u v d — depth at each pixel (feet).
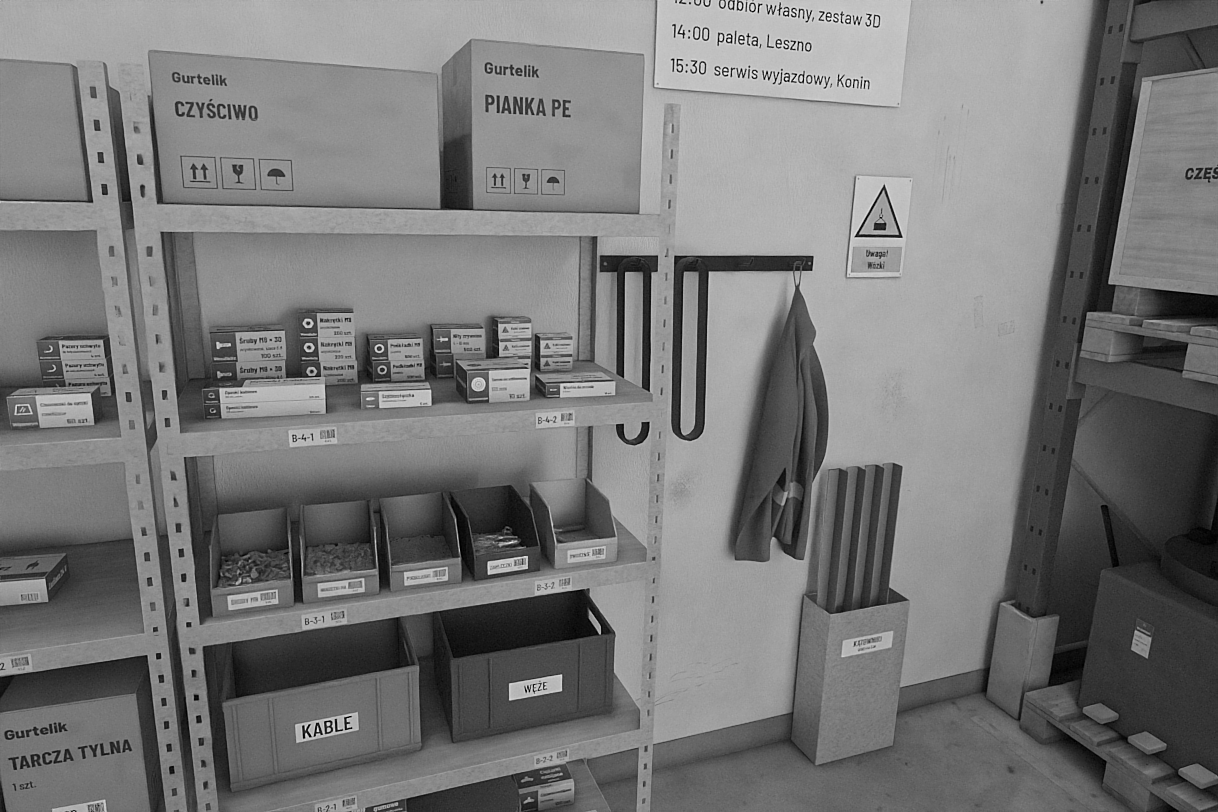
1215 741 7.835
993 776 8.787
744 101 7.359
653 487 6.021
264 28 5.898
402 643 6.711
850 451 8.710
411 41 6.264
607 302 7.330
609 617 8.102
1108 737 8.734
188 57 4.517
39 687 5.180
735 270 7.689
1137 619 8.493
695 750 8.873
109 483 6.217
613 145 5.548
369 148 4.949
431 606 5.613
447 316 6.845
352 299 6.542
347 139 4.894
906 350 8.669
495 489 6.497
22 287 5.733
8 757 4.993
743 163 7.495
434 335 6.344
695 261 7.324
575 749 6.316
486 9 6.404
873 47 7.673
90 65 4.232
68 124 4.406
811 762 8.936
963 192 8.462
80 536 6.229
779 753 9.071
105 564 5.885
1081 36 8.546
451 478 7.184
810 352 7.984
